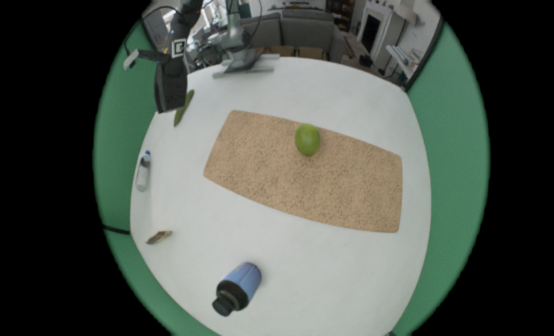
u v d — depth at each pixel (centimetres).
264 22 94.8
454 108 10.0
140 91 23.7
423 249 16.1
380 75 171.0
